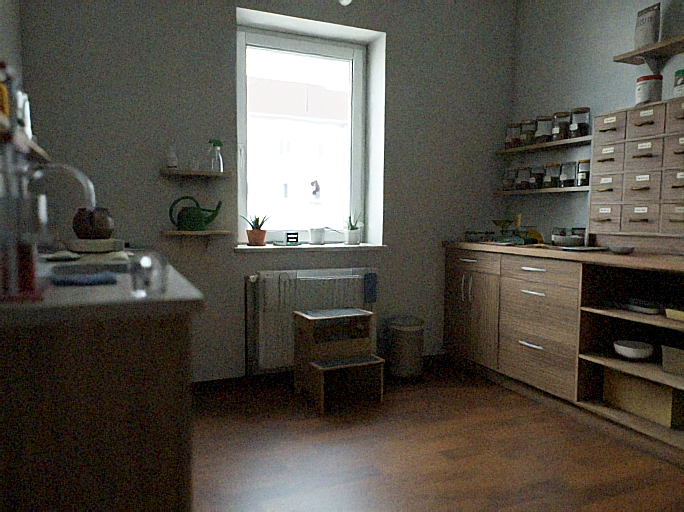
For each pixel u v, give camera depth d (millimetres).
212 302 3179
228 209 3175
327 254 3457
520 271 3101
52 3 2737
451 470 2226
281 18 3271
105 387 1168
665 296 2888
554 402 2946
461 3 3722
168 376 1221
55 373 1127
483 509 1936
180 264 3087
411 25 3577
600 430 2651
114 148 2901
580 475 2203
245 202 3474
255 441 2487
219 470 2205
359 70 3729
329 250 3423
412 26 3581
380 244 3634
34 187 2764
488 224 3966
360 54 3723
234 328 3245
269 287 3130
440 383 3378
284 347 3243
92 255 2416
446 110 3741
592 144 2982
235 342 3254
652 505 1987
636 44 2906
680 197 2531
